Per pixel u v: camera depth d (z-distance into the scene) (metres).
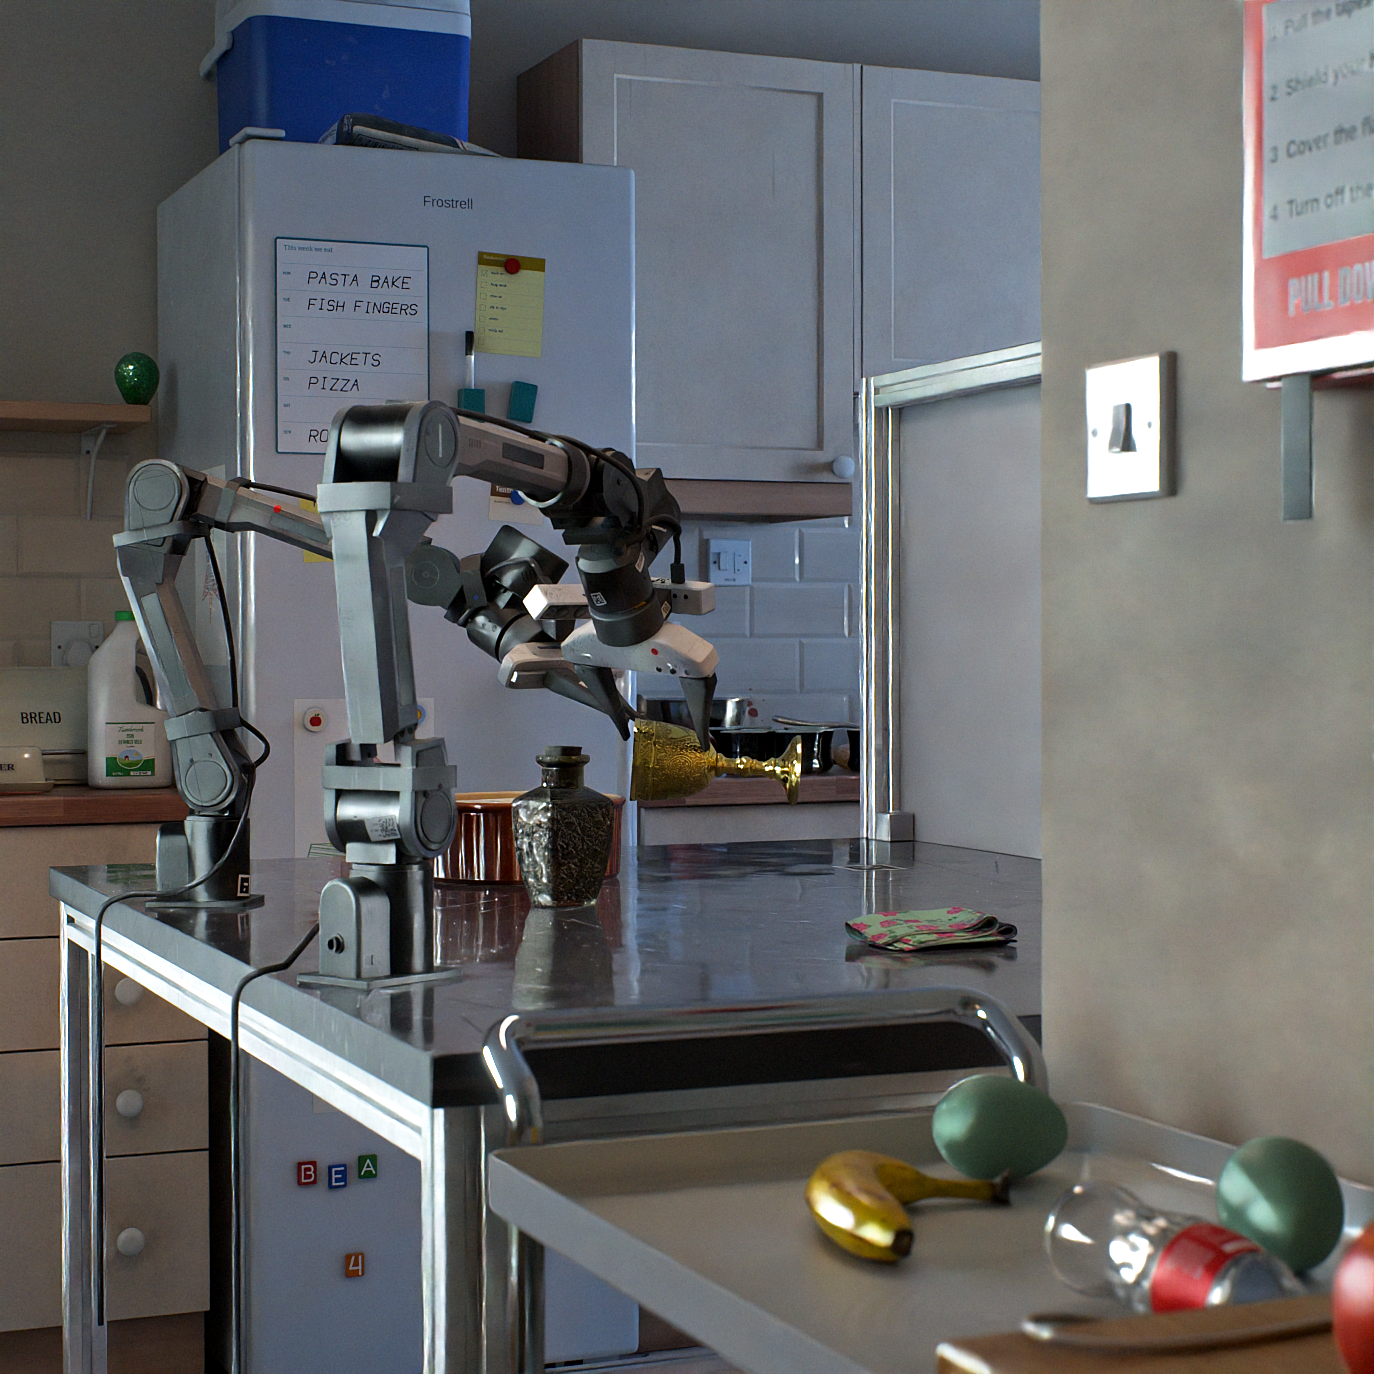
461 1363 1.610
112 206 4.243
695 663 2.245
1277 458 1.421
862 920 2.188
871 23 4.784
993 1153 1.409
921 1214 1.355
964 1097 1.420
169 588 2.514
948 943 2.130
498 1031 1.449
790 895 2.593
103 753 3.786
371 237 3.729
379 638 1.923
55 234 4.207
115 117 4.243
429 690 3.771
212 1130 3.911
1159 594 1.529
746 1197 1.398
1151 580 1.537
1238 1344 0.882
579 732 3.864
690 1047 1.657
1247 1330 0.900
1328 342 1.304
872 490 3.323
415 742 1.938
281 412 3.678
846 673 4.771
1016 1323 1.137
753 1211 1.364
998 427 3.100
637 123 4.266
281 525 2.498
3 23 4.171
